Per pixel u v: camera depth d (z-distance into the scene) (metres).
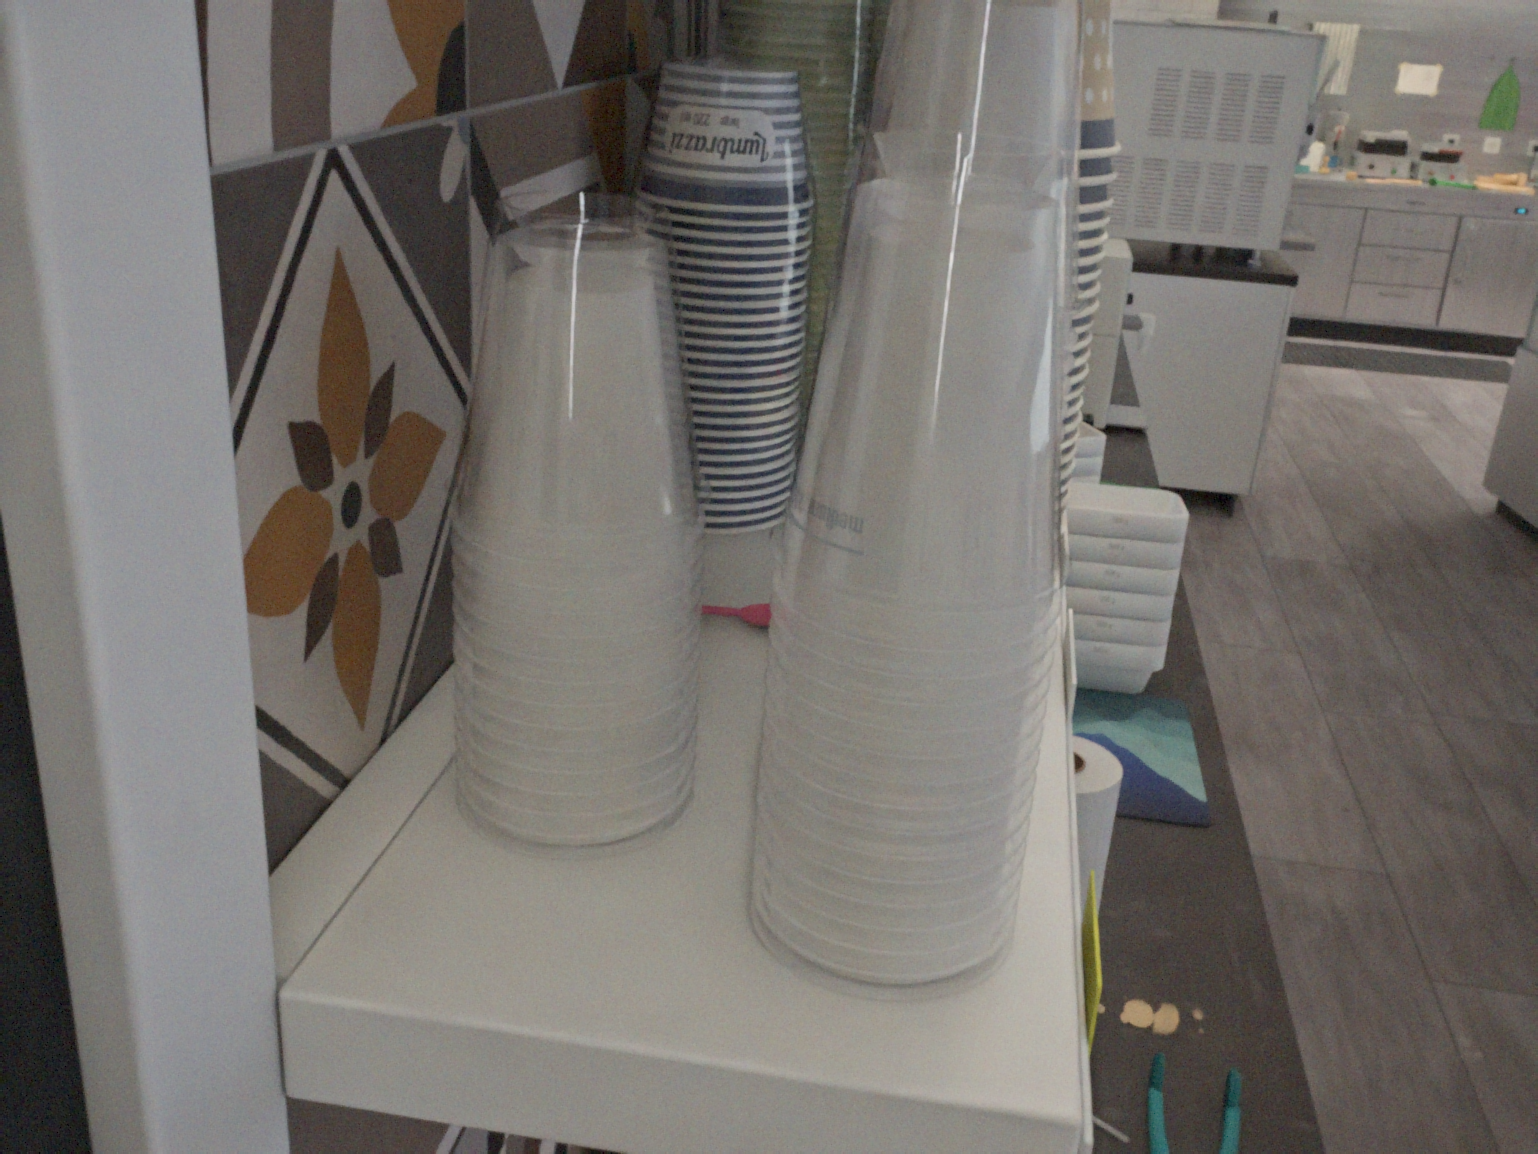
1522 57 8.431
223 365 0.328
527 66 0.581
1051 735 0.549
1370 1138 2.561
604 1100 0.385
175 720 0.325
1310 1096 1.304
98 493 0.287
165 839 0.327
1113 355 3.120
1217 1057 1.344
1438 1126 2.599
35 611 0.291
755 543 0.712
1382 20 8.474
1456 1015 2.888
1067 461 0.564
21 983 0.308
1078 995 0.447
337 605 0.464
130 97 0.282
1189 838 1.687
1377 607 4.811
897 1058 0.380
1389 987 2.955
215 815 0.348
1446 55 8.488
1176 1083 1.308
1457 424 6.995
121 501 0.295
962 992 0.407
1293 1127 1.267
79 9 0.265
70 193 0.268
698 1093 0.380
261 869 0.375
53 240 0.265
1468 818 3.592
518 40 0.568
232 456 0.336
